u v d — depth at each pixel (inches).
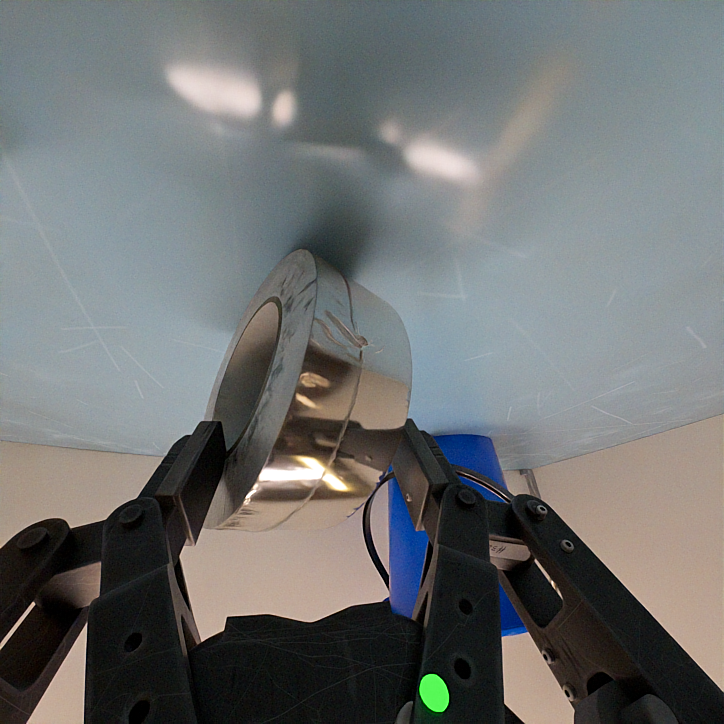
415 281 6.60
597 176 4.42
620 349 9.35
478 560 2.01
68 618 2.01
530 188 4.66
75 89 3.27
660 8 2.67
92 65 3.09
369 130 3.94
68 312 7.14
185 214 4.98
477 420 15.55
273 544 21.89
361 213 5.11
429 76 3.38
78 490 19.74
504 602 12.39
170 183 4.48
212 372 10.21
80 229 5.07
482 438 18.15
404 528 16.26
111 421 15.08
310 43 3.09
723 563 15.66
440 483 3.04
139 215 4.93
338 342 3.35
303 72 3.34
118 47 2.98
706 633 15.57
